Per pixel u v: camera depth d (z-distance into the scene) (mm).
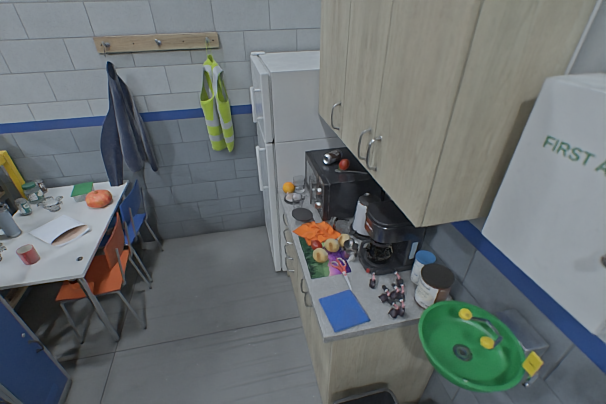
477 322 1060
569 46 746
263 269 2791
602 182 616
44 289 2643
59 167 2548
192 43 2235
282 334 2253
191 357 2121
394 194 1102
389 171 1116
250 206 3147
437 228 1429
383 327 1283
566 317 880
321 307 1353
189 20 2173
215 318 2375
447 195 939
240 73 2432
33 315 2427
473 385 844
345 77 1422
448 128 806
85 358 2129
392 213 1384
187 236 3194
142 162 2533
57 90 2244
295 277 2186
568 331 879
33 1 1951
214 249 3023
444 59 758
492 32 689
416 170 943
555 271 736
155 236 3114
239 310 2431
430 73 817
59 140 2433
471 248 1225
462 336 1042
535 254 782
